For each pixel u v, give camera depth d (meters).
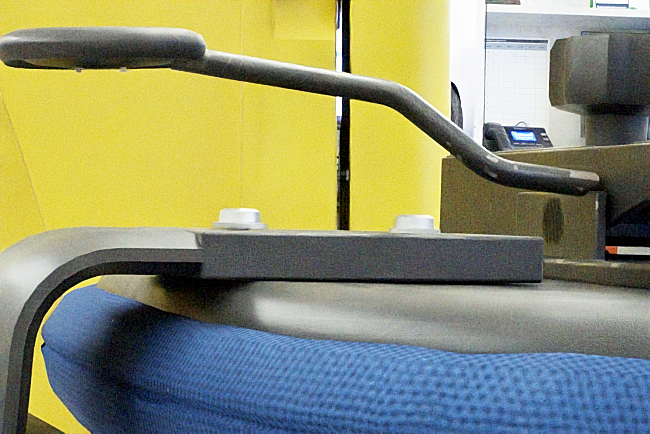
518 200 0.577
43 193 0.842
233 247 0.429
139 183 0.842
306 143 0.826
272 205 0.825
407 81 0.827
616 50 0.624
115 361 0.456
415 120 0.520
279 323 0.399
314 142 0.826
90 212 0.841
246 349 0.397
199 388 0.402
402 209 0.825
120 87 0.843
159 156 0.842
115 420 0.460
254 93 0.827
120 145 0.842
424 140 0.828
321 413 0.366
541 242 0.458
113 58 0.503
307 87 0.518
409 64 0.827
